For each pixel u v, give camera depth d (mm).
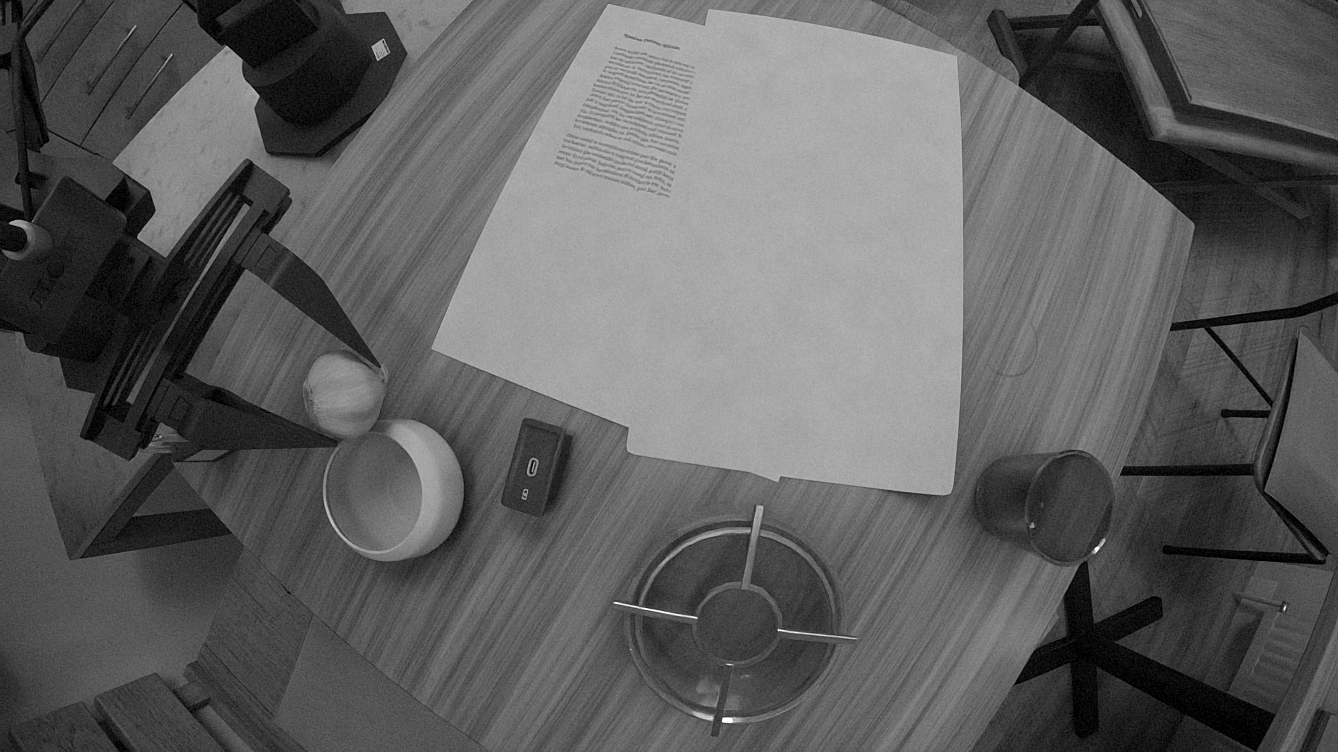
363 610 316
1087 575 989
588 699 311
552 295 345
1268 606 922
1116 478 332
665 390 337
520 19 378
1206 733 832
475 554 323
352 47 427
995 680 313
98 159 132
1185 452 1068
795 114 364
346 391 230
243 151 459
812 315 344
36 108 124
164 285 158
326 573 319
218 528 649
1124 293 351
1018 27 1183
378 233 352
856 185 357
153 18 716
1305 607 813
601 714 310
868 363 341
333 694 534
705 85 367
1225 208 1165
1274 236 1158
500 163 359
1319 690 300
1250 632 931
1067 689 992
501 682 312
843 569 324
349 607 316
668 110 365
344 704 533
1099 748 967
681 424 334
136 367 170
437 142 362
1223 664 955
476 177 358
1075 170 364
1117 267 354
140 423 160
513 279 347
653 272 347
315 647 544
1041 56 654
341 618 315
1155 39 710
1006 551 325
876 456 333
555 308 344
